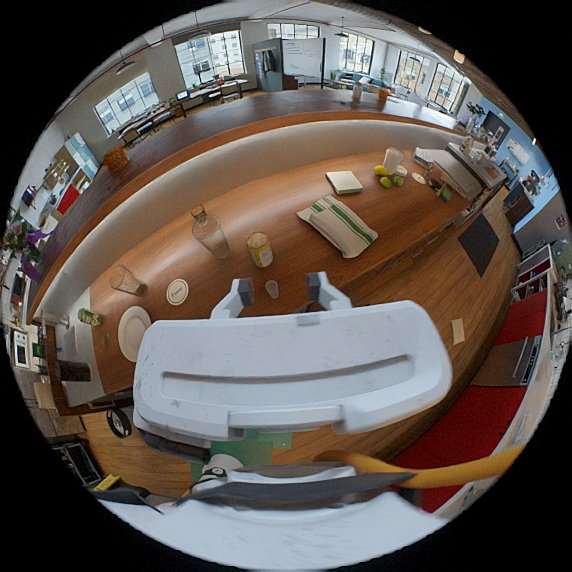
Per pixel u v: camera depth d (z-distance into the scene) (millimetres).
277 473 65
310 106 531
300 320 106
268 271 583
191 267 598
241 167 638
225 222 657
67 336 507
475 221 1671
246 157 605
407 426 974
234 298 135
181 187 570
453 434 603
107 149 2739
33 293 287
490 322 1189
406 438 930
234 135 476
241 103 588
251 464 450
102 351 484
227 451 469
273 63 2252
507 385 475
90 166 2368
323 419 59
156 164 418
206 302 554
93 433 783
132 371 467
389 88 3062
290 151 665
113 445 799
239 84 2303
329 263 588
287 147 640
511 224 1743
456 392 1007
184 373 83
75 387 394
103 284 592
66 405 322
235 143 525
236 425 61
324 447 979
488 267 1420
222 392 79
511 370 531
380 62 2980
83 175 2160
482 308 1256
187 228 658
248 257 602
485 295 1302
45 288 320
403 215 659
